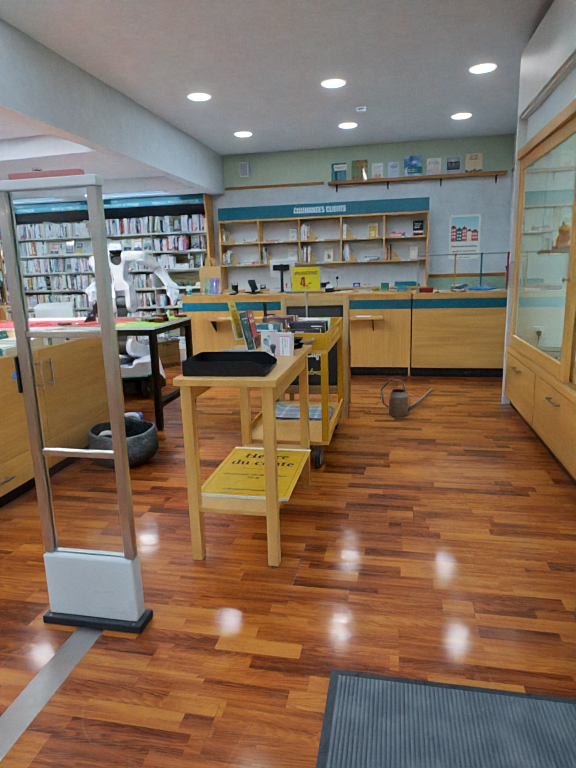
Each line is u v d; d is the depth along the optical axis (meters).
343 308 4.295
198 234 8.126
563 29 3.012
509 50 4.214
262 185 7.787
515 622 1.816
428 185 7.350
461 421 4.111
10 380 2.811
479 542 2.339
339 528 2.502
